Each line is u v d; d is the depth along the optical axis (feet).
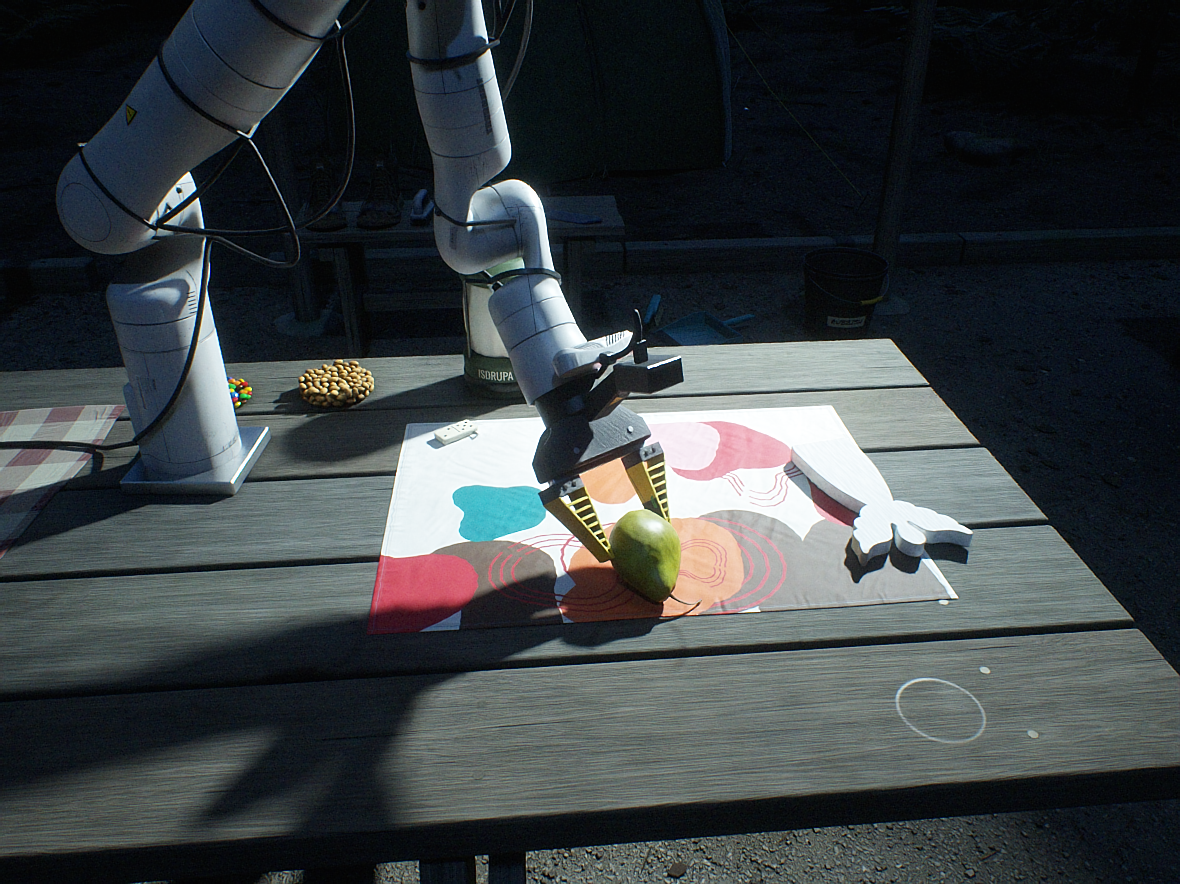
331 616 2.676
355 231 8.936
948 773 2.198
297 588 2.784
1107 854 4.770
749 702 2.391
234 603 2.724
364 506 3.160
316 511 3.134
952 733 2.304
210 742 2.276
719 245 12.072
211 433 3.206
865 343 4.327
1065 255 12.550
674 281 11.912
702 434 3.583
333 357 9.907
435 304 9.858
